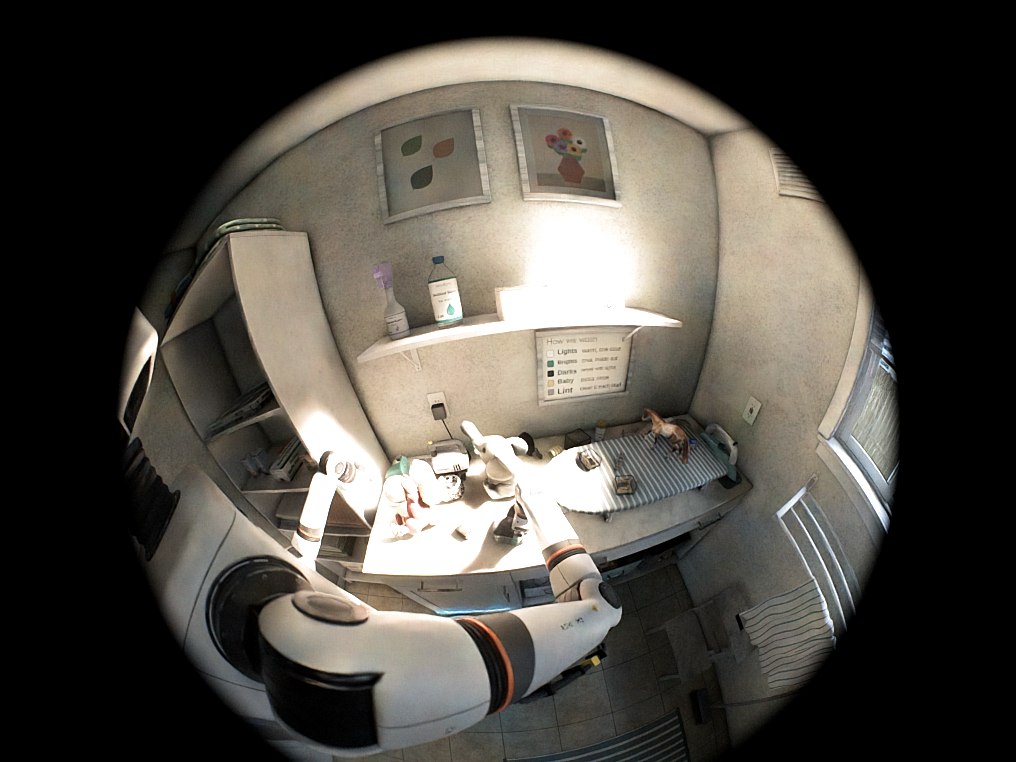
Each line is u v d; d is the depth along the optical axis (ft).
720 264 1.890
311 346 1.812
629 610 3.468
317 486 1.500
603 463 2.471
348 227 1.499
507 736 1.722
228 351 1.758
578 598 0.837
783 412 1.537
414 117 0.735
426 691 0.217
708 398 2.994
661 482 2.133
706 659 1.685
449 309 1.876
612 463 2.452
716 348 2.579
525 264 2.085
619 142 1.045
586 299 2.360
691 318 2.494
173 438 0.859
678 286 2.216
